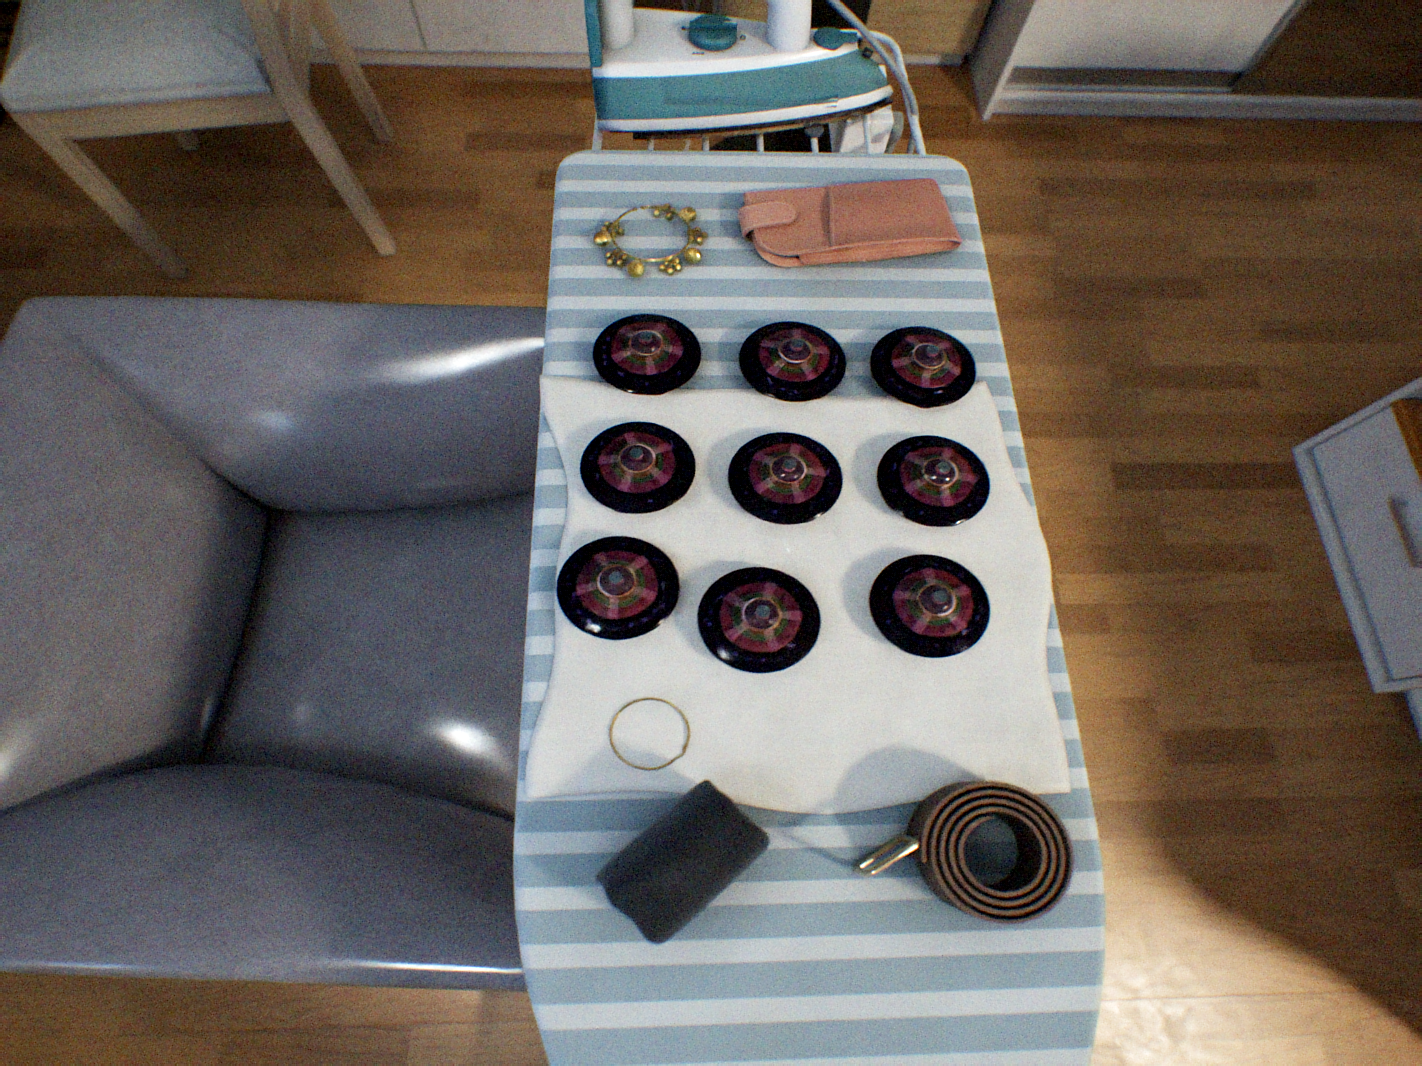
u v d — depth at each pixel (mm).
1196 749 1393
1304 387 1692
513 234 1766
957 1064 439
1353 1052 1225
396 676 882
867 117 746
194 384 808
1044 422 1633
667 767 492
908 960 457
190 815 678
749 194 653
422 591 923
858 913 466
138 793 707
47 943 588
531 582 538
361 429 827
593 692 508
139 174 1791
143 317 801
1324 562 1538
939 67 2022
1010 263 1788
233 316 798
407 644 895
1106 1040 1219
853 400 597
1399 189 1922
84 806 686
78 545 756
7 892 611
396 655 891
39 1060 1158
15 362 783
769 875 472
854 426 589
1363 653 1464
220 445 846
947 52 1945
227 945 587
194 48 1264
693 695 510
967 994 452
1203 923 1287
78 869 626
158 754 804
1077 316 1739
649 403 589
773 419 588
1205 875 1314
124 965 583
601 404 588
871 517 562
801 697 512
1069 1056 442
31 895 609
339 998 1202
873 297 635
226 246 1724
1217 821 1348
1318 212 1884
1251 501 1583
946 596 503
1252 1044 1224
